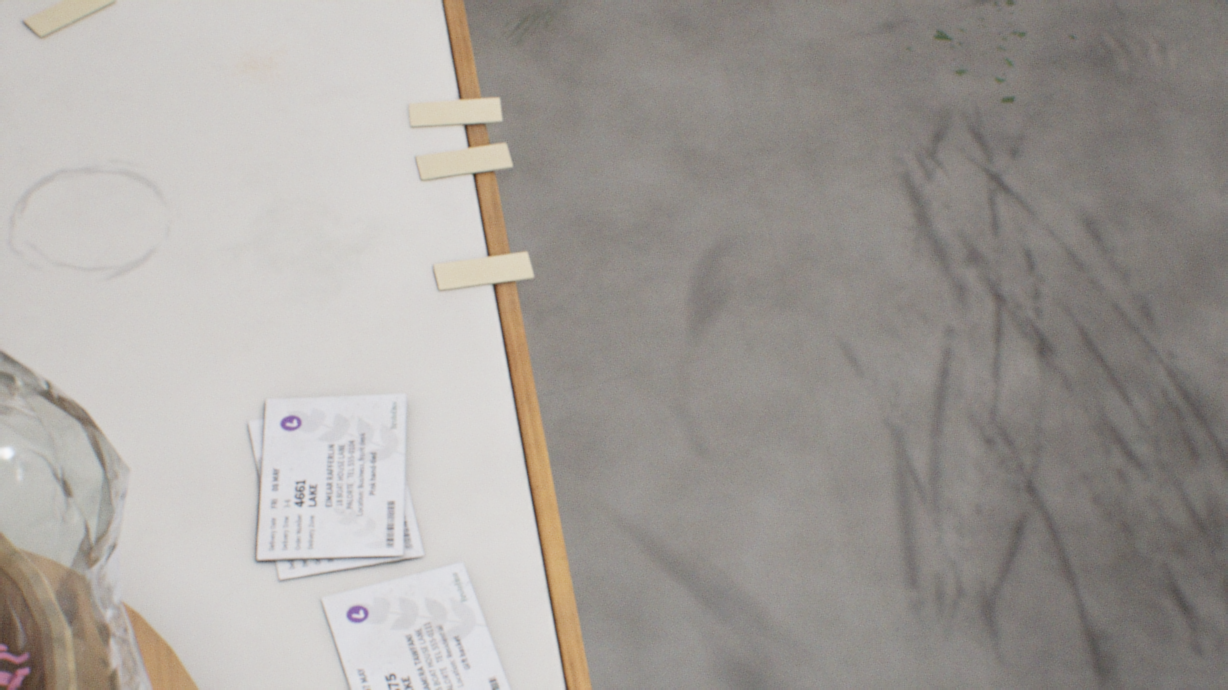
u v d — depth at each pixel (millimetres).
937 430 2852
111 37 1846
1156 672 2668
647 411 2863
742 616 2703
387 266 1721
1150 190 3068
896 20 3235
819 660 2672
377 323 1692
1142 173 3084
